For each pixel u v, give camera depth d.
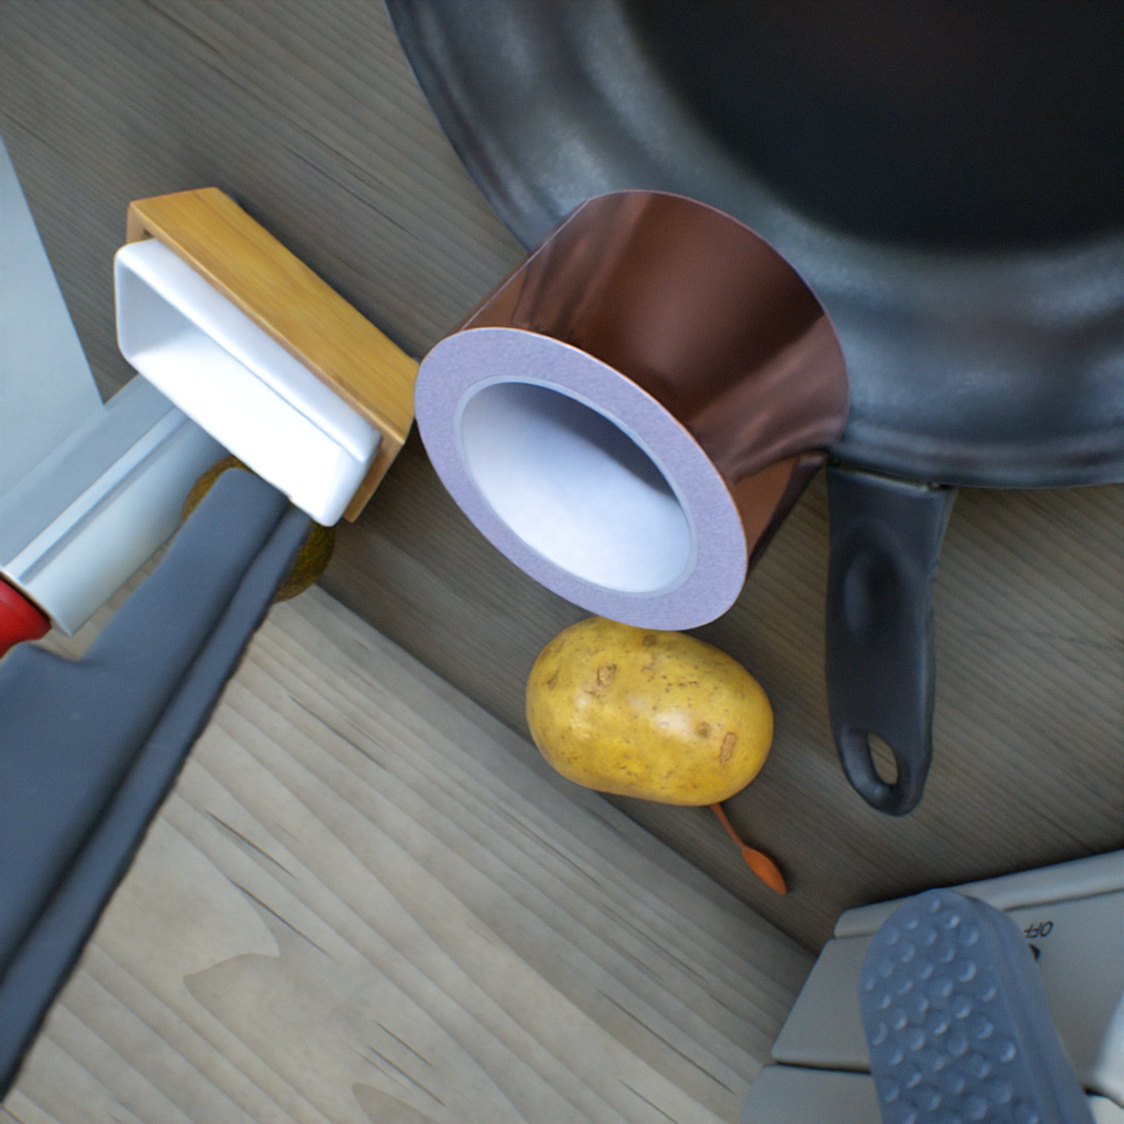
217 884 0.617
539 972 0.632
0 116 0.456
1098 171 0.200
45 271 0.757
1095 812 0.365
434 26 0.226
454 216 0.326
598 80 0.243
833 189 0.237
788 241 0.250
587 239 0.215
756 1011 0.647
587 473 0.266
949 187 0.220
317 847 0.635
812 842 0.532
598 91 0.244
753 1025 0.643
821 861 0.544
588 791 0.678
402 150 0.317
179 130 0.381
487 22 0.232
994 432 0.225
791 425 0.211
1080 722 0.332
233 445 0.444
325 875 0.630
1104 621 0.292
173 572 0.102
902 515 0.251
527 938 0.638
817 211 0.243
